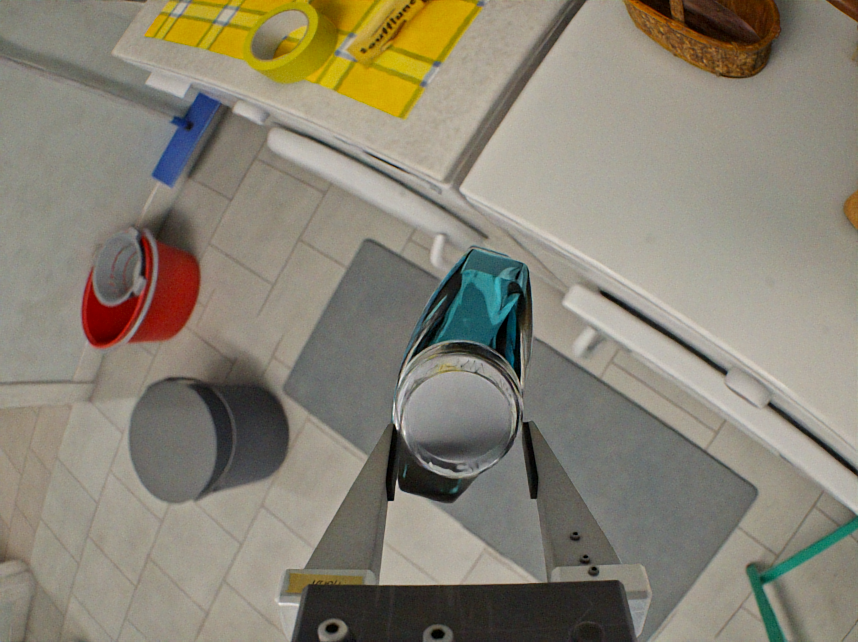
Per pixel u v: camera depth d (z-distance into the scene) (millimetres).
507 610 128
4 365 1683
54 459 2231
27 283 1592
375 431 1727
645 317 785
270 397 1815
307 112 662
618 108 550
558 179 578
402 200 952
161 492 1583
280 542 1876
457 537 1686
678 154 536
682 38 462
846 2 383
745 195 519
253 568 1920
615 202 563
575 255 586
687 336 632
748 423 730
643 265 561
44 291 1675
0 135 1165
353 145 687
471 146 620
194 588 2016
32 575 2363
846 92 458
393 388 1699
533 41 570
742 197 520
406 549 1738
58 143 1368
